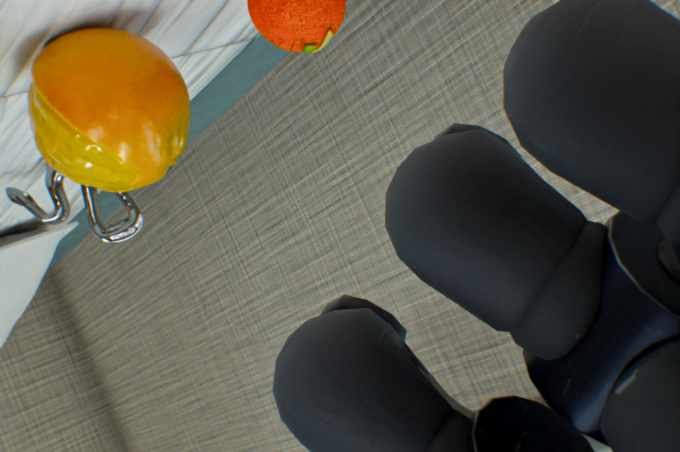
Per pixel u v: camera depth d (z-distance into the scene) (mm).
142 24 463
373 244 748
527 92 75
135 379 1138
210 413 1024
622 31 72
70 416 1198
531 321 87
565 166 76
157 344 1071
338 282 795
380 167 717
